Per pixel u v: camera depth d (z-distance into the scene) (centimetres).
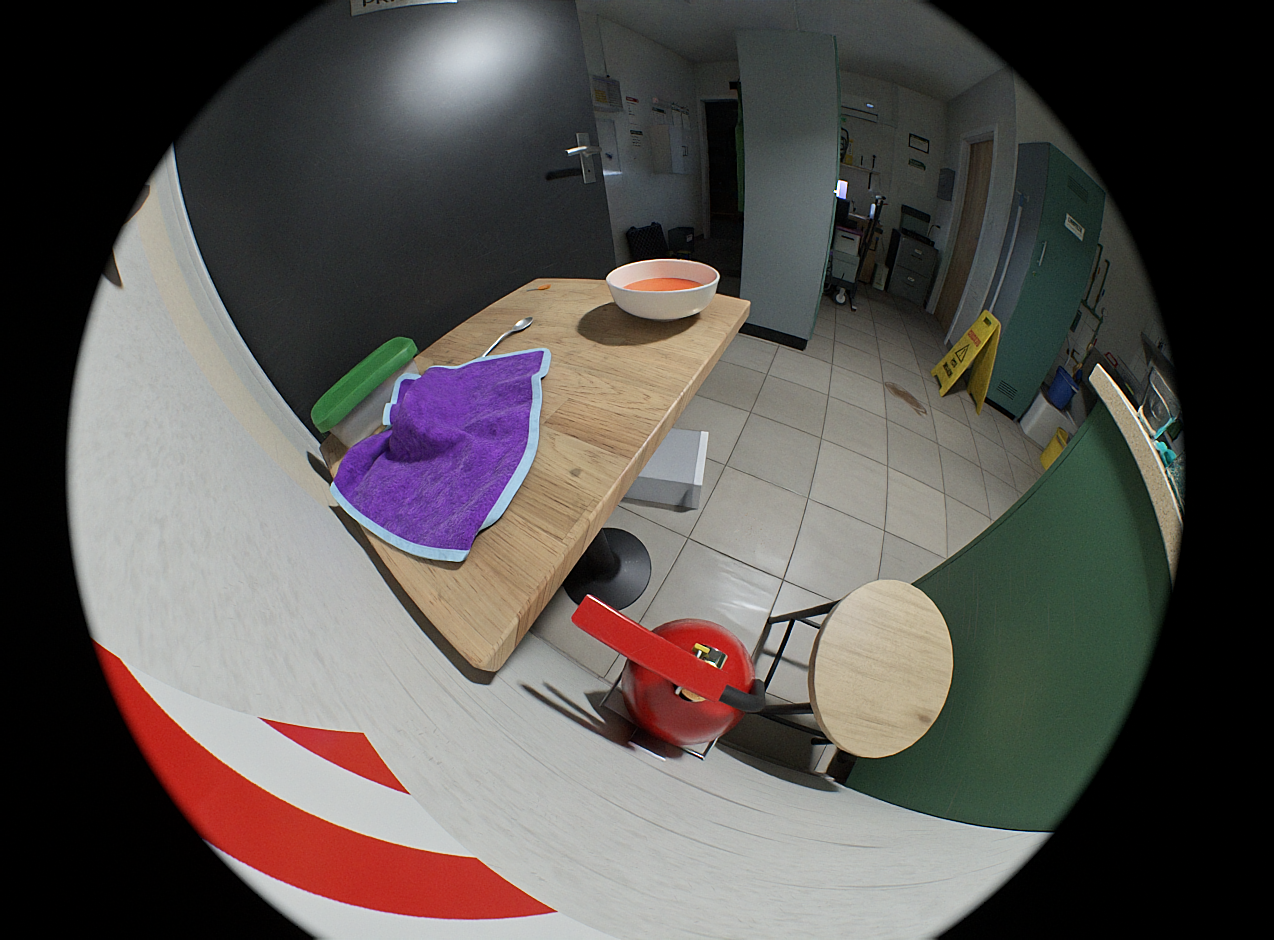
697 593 88.0
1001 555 29.2
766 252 127.8
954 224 122.5
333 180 20.8
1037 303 52.8
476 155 37.4
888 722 25.9
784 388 139.4
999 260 72.4
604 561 84.1
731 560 92.8
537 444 27.0
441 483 25.3
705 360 32.6
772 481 108.5
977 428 109.5
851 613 38.1
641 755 22.5
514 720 15.7
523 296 53.3
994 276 83.0
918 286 199.7
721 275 244.4
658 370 32.1
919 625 33.5
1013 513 28.6
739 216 465.4
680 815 11.6
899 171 144.8
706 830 10.2
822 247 109.0
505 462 25.5
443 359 41.6
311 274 27.8
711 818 12.2
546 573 19.9
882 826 10.9
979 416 114.7
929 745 23.4
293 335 30.1
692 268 39.8
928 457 104.2
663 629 32.3
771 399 135.3
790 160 83.6
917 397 128.5
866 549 86.6
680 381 30.6
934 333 176.8
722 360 157.3
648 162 200.8
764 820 13.2
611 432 27.2
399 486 25.1
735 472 112.9
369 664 9.5
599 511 22.8
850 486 102.3
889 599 37.7
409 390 26.7
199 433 6.0
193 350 6.7
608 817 9.0
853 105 107.9
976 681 22.2
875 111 98.8
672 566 94.2
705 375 33.6
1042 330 58.2
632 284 41.8
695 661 18.9
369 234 32.6
